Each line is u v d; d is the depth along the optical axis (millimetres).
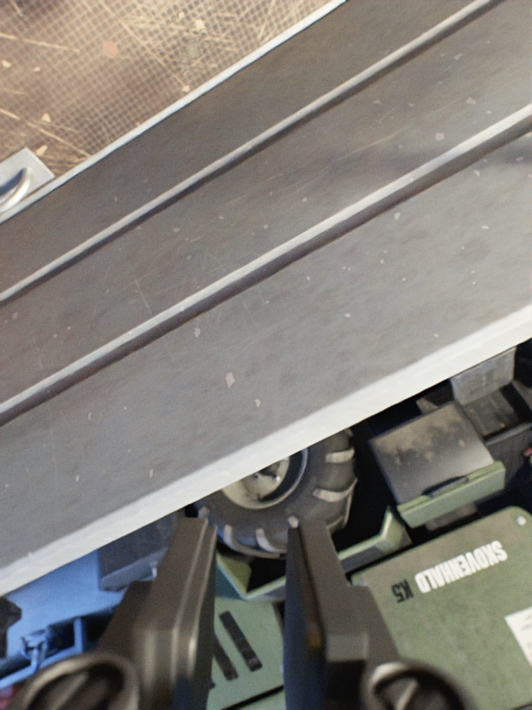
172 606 62
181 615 62
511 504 3395
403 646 1384
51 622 3371
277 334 257
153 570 1595
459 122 276
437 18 327
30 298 364
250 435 235
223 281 293
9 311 367
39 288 365
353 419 236
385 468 1424
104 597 3298
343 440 1563
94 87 377
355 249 263
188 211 337
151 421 264
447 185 258
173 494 241
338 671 57
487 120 268
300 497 1467
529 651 1272
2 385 329
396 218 262
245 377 252
